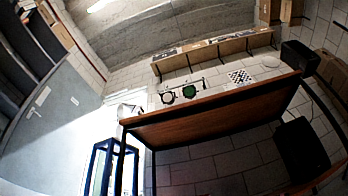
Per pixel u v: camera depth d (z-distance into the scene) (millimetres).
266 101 885
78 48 2128
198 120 980
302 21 1143
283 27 1596
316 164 427
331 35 753
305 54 845
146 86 2235
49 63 1139
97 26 2280
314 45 1096
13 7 554
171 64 2132
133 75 2626
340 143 609
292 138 593
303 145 534
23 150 761
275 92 812
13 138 690
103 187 678
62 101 1446
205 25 2503
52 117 1237
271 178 803
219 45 1912
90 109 1968
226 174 979
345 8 385
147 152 1377
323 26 824
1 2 415
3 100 569
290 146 581
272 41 1834
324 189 457
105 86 2760
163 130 1052
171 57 2032
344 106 505
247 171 927
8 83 800
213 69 1941
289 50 996
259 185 810
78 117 1669
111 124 4696
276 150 930
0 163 469
